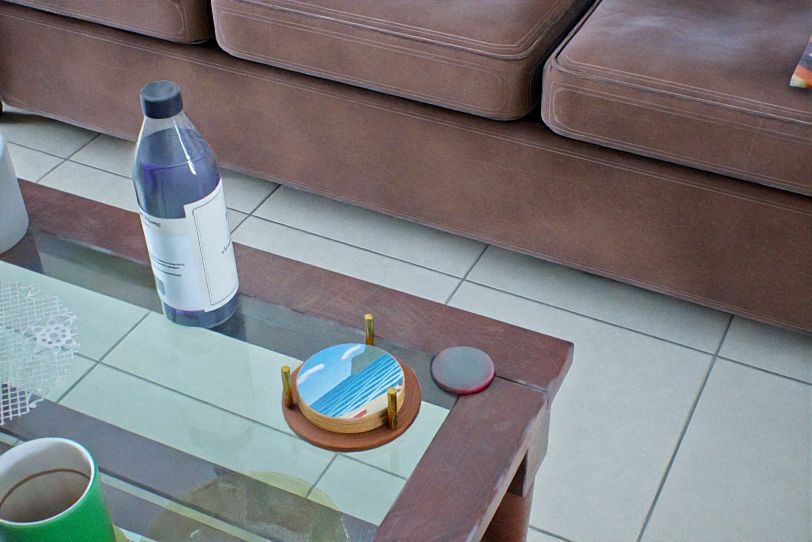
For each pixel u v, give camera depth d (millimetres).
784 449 1461
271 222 1873
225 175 1985
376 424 912
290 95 1692
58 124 2132
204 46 1737
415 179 1674
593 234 1579
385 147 1665
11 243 1123
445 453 902
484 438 914
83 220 1161
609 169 1502
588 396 1543
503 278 1746
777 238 1444
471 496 867
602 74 1396
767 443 1470
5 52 1944
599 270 1613
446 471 887
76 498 825
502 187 1606
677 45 1415
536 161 1551
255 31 1594
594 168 1513
